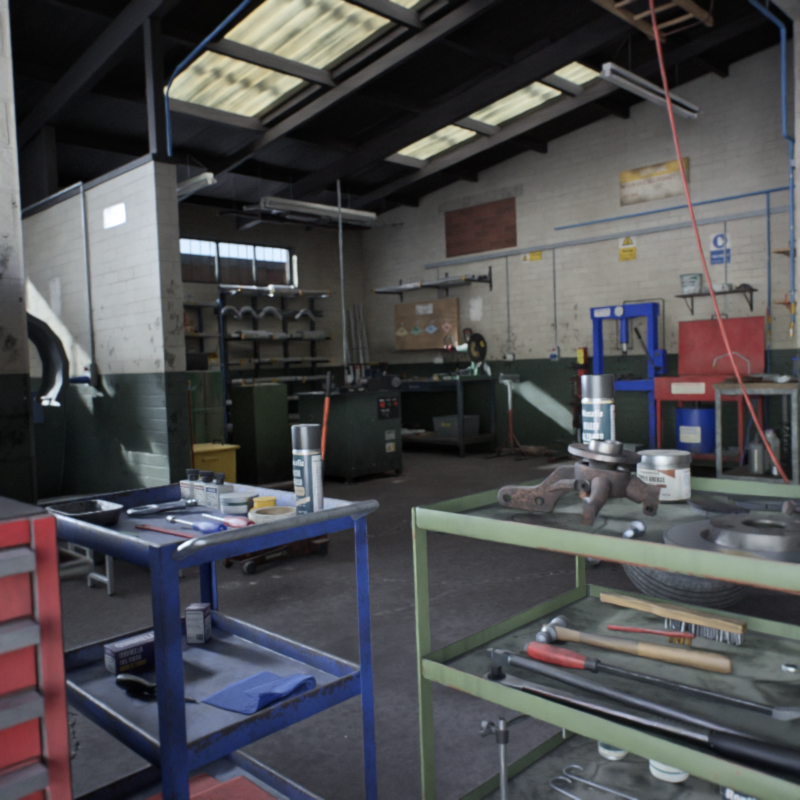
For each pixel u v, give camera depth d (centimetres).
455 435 885.4
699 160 725.9
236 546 128.5
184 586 391.1
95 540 135.4
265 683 154.0
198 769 185.5
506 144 833.5
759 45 671.4
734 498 131.4
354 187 905.1
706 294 709.2
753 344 688.5
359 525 148.1
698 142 725.5
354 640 305.1
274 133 683.8
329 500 155.0
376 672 272.5
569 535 104.8
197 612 177.9
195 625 178.1
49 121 575.1
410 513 560.0
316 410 730.8
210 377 560.8
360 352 1048.1
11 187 125.8
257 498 161.7
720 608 322.3
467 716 236.0
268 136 690.4
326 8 532.0
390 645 298.2
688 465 138.0
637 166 770.5
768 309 684.1
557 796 139.5
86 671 164.7
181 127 686.5
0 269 124.6
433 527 123.0
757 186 690.2
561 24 590.8
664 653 127.9
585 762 150.9
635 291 780.1
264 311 919.0
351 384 739.2
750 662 127.4
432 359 984.9
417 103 692.2
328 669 158.4
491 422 913.8
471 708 241.4
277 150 767.4
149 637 168.8
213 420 562.8
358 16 549.5
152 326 468.6
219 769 185.2
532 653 131.3
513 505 134.1
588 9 573.7
